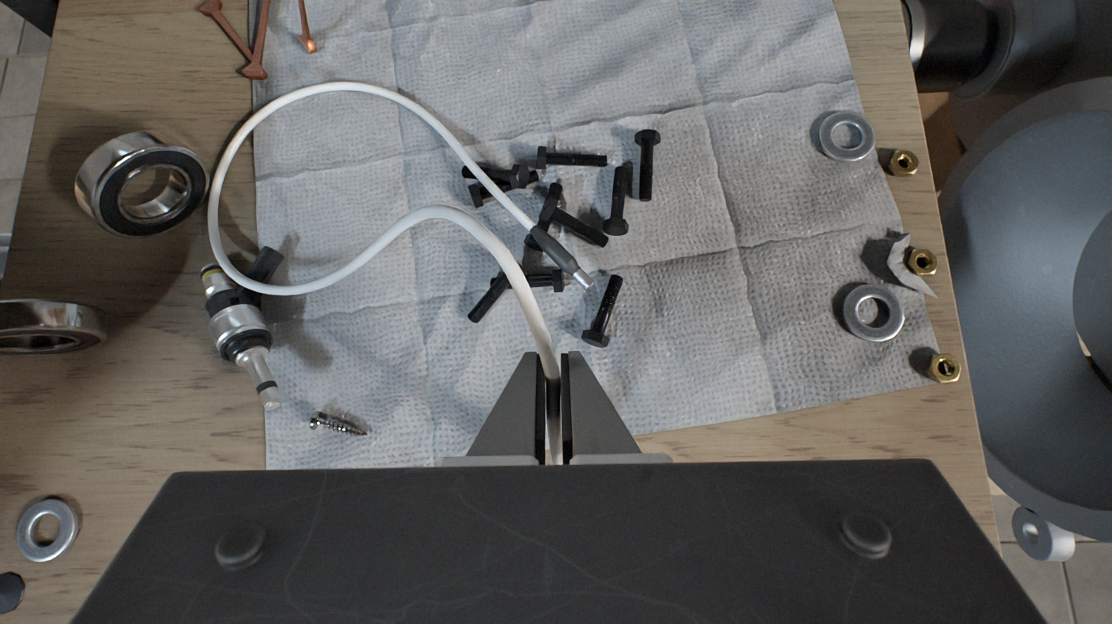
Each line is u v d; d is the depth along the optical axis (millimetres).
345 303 239
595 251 240
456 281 239
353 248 246
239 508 79
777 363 225
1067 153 369
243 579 71
